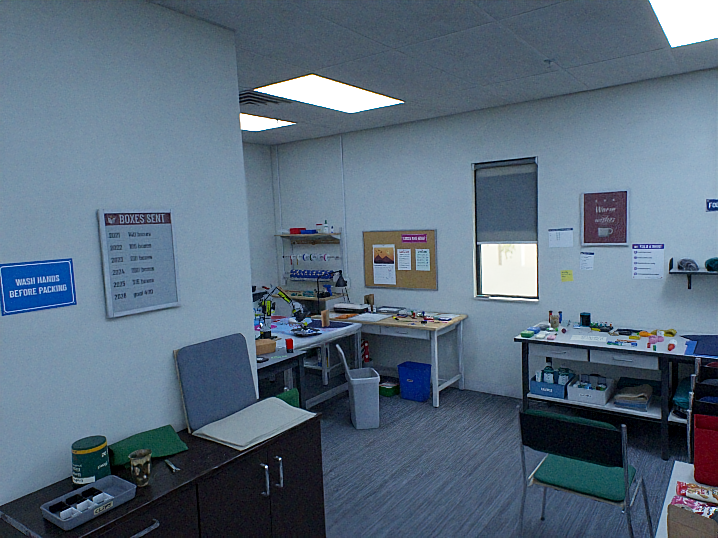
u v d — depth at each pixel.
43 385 1.955
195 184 2.467
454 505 3.176
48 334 1.963
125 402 2.212
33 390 1.928
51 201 1.961
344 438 4.202
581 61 3.476
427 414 4.630
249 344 2.761
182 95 2.402
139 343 2.256
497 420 4.434
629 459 3.675
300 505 2.464
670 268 3.973
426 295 5.414
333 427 4.433
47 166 1.949
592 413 4.511
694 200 3.987
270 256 6.528
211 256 2.549
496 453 3.832
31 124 1.905
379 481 3.497
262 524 2.269
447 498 3.256
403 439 4.134
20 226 1.881
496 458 3.754
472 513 3.085
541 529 2.911
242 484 2.171
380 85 3.820
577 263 4.515
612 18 2.729
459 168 5.054
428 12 2.509
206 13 2.410
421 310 5.402
